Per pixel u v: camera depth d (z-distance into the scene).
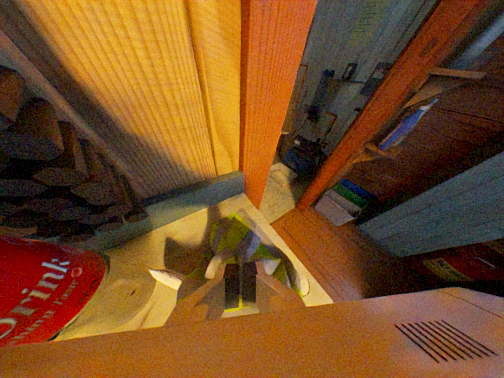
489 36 0.516
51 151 0.051
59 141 0.054
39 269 0.060
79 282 0.073
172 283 0.121
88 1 0.069
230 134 0.180
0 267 0.051
